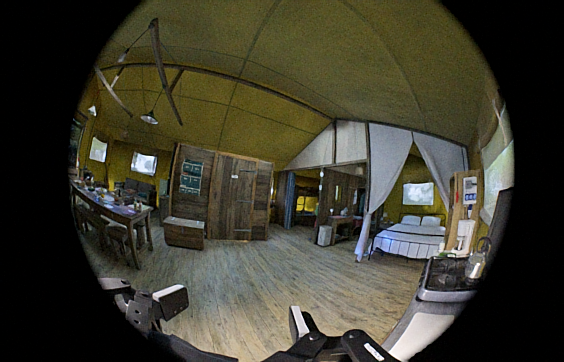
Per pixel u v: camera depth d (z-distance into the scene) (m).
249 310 0.886
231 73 2.179
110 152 1.912
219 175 2.793
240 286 1.293
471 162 0.703
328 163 3.569
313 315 0.891
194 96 2.344
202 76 2.032
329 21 0.576
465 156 0.841
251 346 0.388
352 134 3.035
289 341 0.509
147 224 1.216
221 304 0.856
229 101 2.745
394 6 0.195
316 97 2.457
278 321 0.785
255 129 3.604
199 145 3.747
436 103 0.763
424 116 1.150
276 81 2.239
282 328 0.684
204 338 0.299
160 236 1.732
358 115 2.560
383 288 1.166
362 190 4.526
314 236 3.516
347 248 2.956
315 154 4.055
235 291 1.163
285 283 1.535
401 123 1.824
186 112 2.612
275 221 5.336
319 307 1.026
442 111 0.785
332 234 3.279
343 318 0.784
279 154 4.771
